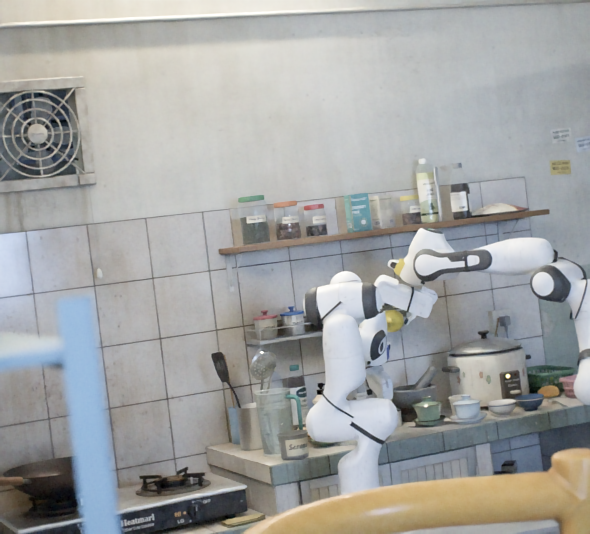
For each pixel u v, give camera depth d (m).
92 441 1.115
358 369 3.595
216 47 4.468
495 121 4.914
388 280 4.164
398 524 2.203
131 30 4.348
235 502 3.959
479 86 4.889
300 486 3.937
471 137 4.869
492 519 2.201
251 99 4.515
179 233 4.388
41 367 4.187
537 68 4.997
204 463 4.401
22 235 4.174
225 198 4.466
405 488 2.224
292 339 4.406
